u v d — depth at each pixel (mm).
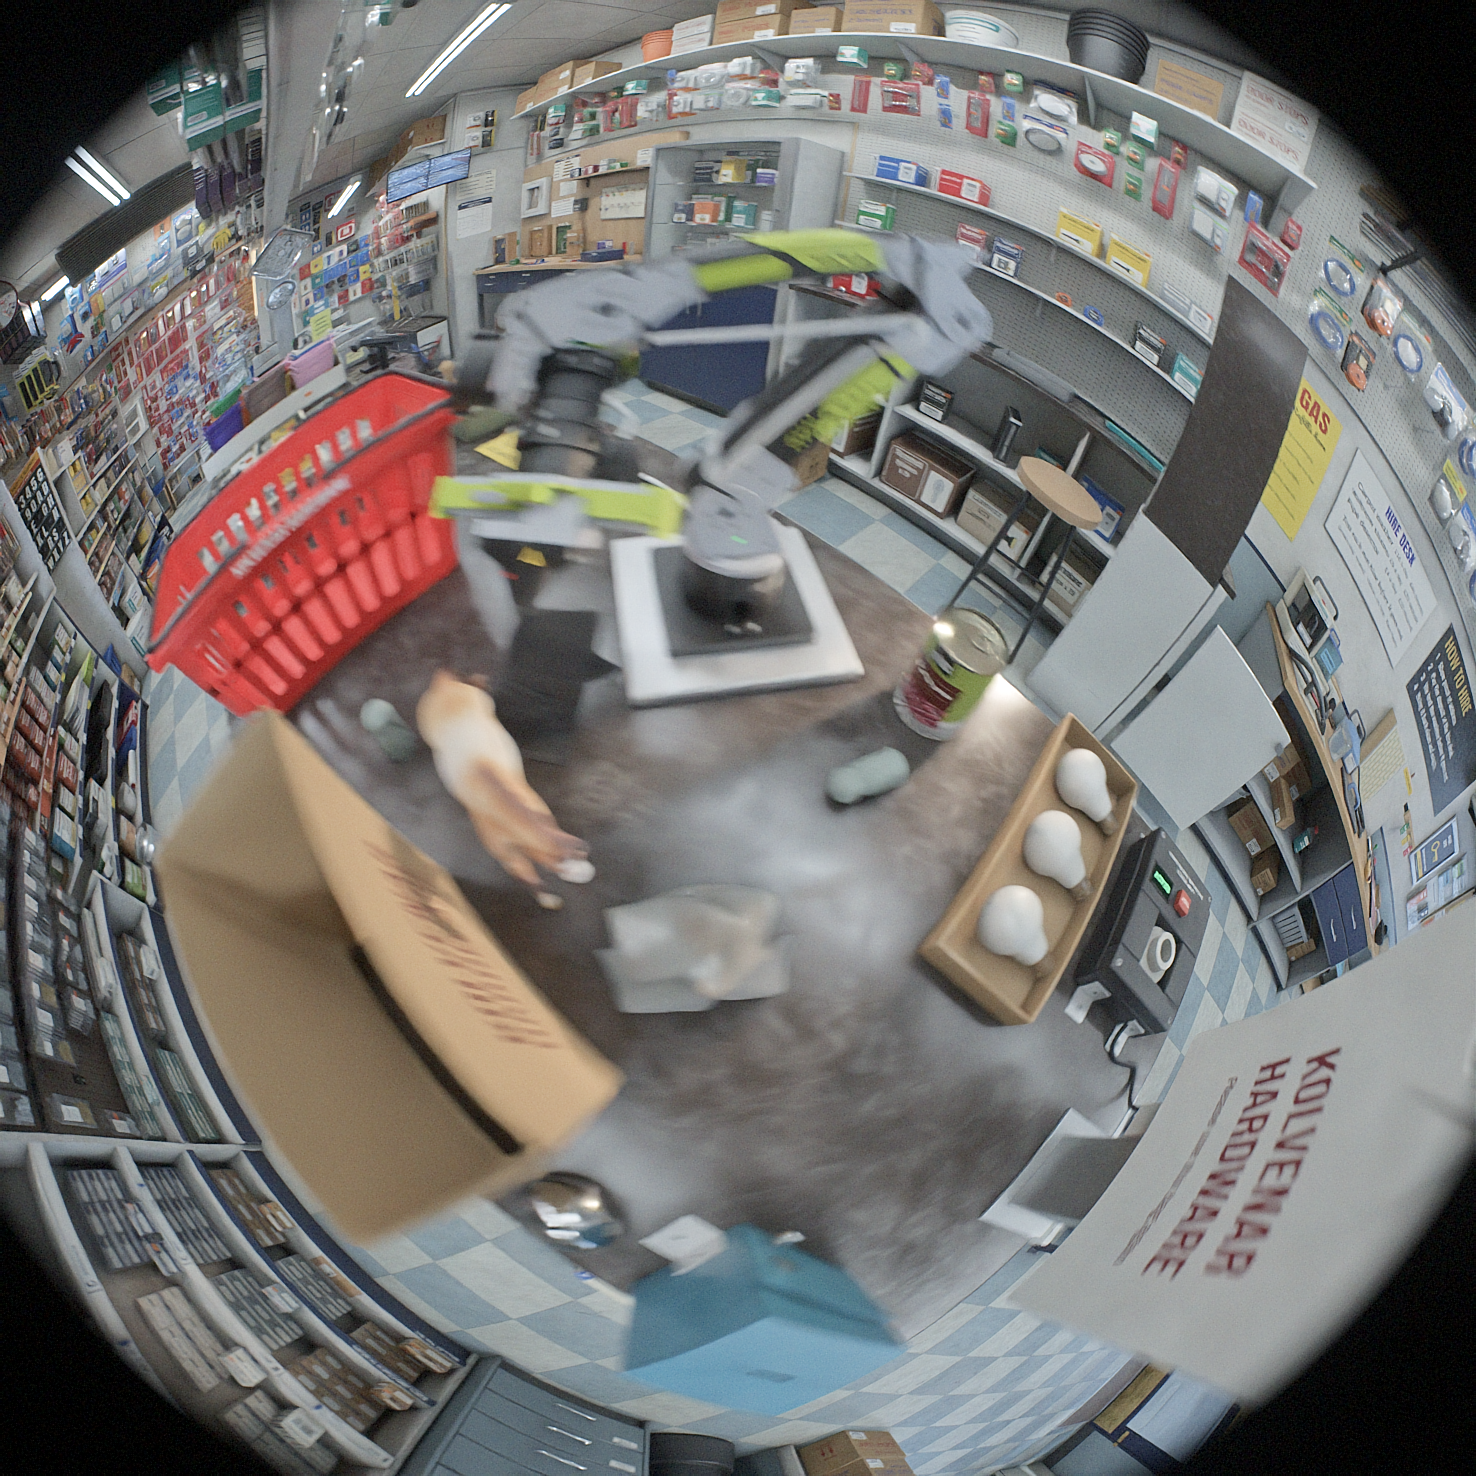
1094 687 1418
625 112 831
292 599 375
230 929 177
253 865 210
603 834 426
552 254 2191
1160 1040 322
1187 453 698
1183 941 328
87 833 546
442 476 449
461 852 405
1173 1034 987
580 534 324
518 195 1840
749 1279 162
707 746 473
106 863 544
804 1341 91
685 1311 140
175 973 741
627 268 208
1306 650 734
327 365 684
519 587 341
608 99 761
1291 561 758
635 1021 354
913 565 1900
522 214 1969
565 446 297
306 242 555
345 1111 159
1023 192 593
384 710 397
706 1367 74
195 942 128
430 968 181
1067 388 1222
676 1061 340
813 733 487
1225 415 500
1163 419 998
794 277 226
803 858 429
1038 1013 360
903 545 1957
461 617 527
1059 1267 91
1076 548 1681
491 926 378
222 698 345
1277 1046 81
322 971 273
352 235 1728
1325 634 600
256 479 384
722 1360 80
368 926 148
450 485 327
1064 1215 164
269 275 546
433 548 577
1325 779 858
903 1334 145
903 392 1662
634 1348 95
